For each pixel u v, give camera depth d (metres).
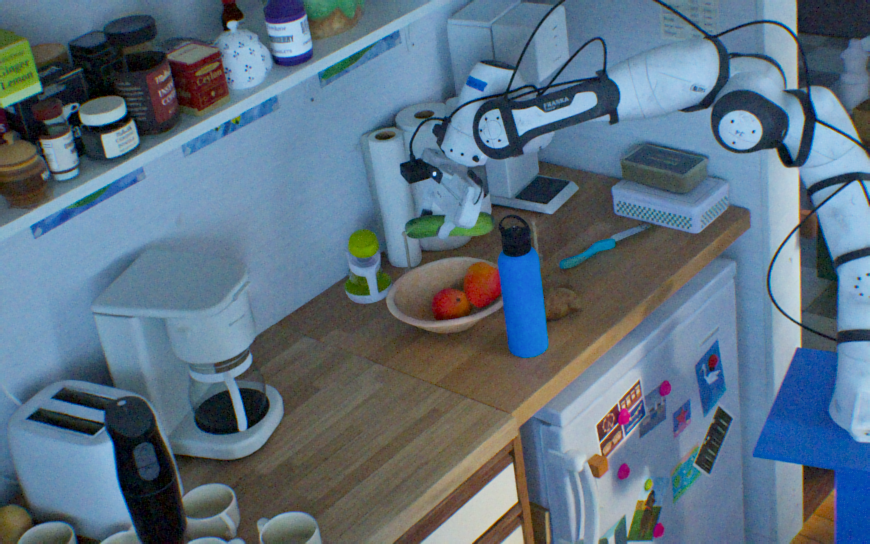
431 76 2.998
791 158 2.356
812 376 2.687
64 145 2.007
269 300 2.785
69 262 2.403
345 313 2.804
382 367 2.619
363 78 2.843
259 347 2.736
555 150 3.249
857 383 2.489
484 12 2.938
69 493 2.249
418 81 2.970
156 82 2.089
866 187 2.322
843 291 2.474
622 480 2.758
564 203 3.078
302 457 2.414
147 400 2.284
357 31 2.410
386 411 2.497
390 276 2.906
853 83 4.180
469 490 2.424
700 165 2.916
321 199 2.831
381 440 2.425
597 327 2.639
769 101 2.265
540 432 2.610
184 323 2.318
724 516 3.141
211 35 2.492
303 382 2.611
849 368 2.493
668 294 2.761
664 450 2.860
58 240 2.376
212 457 2.420
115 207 2.450
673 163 2.937
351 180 2.884
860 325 2.436
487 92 2.484
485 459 2.395
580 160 3.212
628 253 2.858
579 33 3.047
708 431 2.986
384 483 2.323
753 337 3.111
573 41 3.068
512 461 2.491
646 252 2.852
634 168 2.960
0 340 2.334
